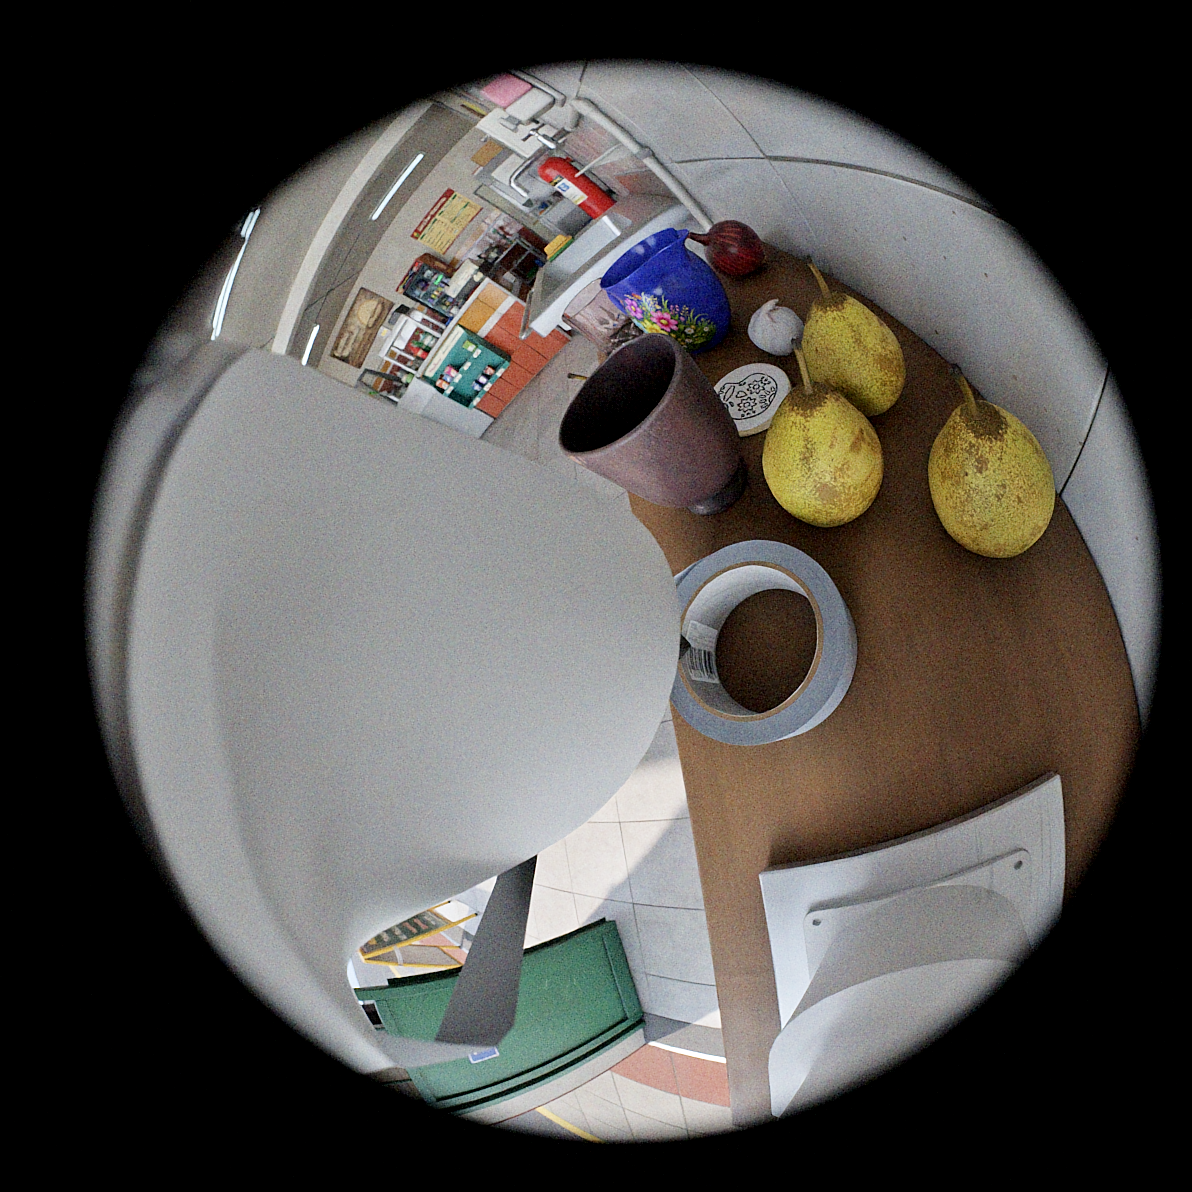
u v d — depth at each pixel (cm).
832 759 17.5
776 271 28.4
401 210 290.0
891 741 15.5
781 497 18.7
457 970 60.3
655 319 27.8
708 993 72.3
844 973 7.5
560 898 124.0
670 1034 70.4
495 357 258.7
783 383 24.4
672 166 28.7
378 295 422.1
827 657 15.4
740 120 9.7
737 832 19.7
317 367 492.8
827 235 17.9
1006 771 10.3
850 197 10.8
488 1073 36.4
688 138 17.4
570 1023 64.5
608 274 28.0
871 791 15.4
